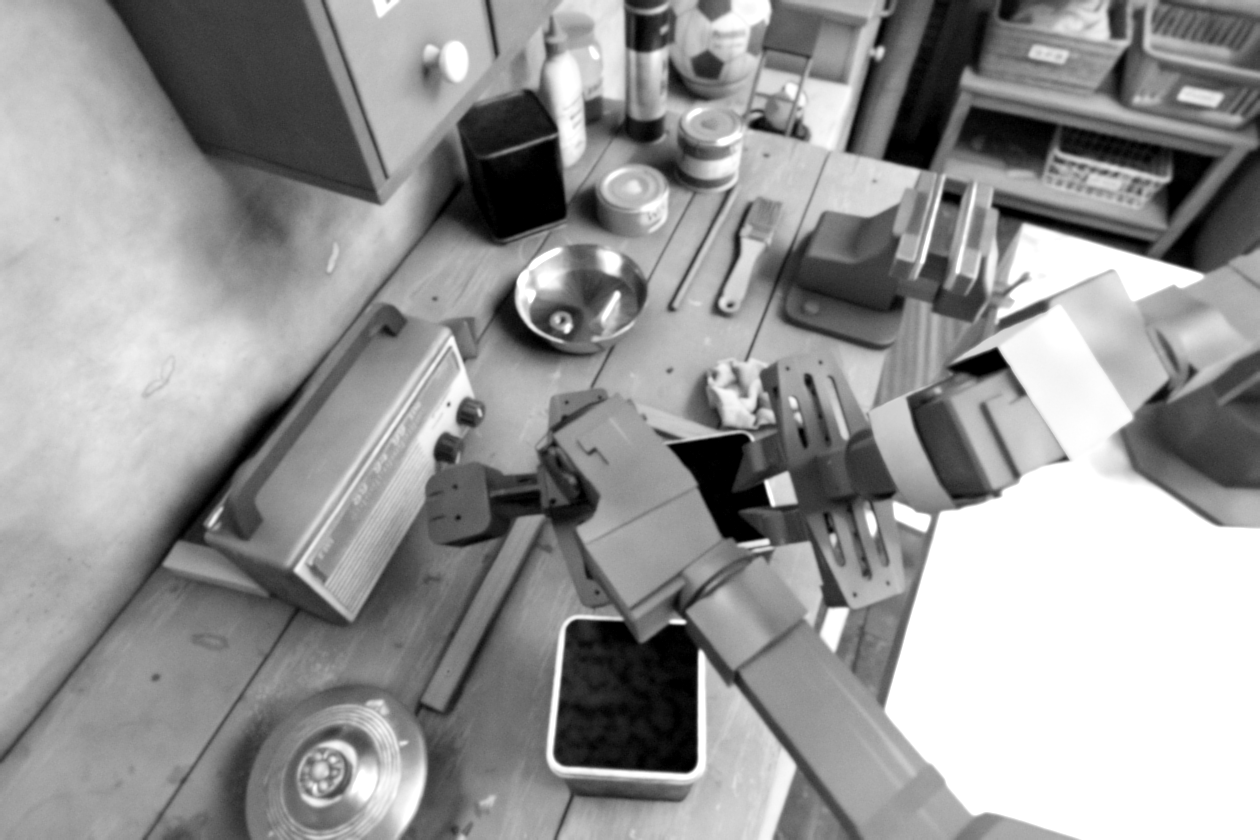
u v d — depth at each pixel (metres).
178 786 0.565
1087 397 0.314
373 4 0.469
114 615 0.650
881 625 1.505
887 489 0.367
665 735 0.455
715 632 0.316
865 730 0.292
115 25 0.494
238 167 0.625
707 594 0.326
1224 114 1.734
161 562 0.682
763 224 0.890
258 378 0.727
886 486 0.367
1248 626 0.624
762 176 0.959
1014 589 0.645
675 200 0.935
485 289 0.852
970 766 0.566
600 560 0.335
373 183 0.529
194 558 0.642
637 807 0.551
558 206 0.879
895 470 0.356
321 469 0.559
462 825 0.546
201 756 0.580
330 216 0.752
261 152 0.552
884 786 0.279
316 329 0.787
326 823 0.481
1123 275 0.855
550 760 0.451
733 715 0.586
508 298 0.844
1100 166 1.964
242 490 0.504
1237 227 1.852
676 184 0.952
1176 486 0.689
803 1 1.437
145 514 0.647
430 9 0.524
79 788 0.564
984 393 0.311
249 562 0.528
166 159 0.560
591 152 0.992
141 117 0.531
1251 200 1.828
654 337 0.808
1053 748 0.572
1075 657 0.611
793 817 1.312
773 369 0.428
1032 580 0.649
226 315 0.663
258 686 0.604
